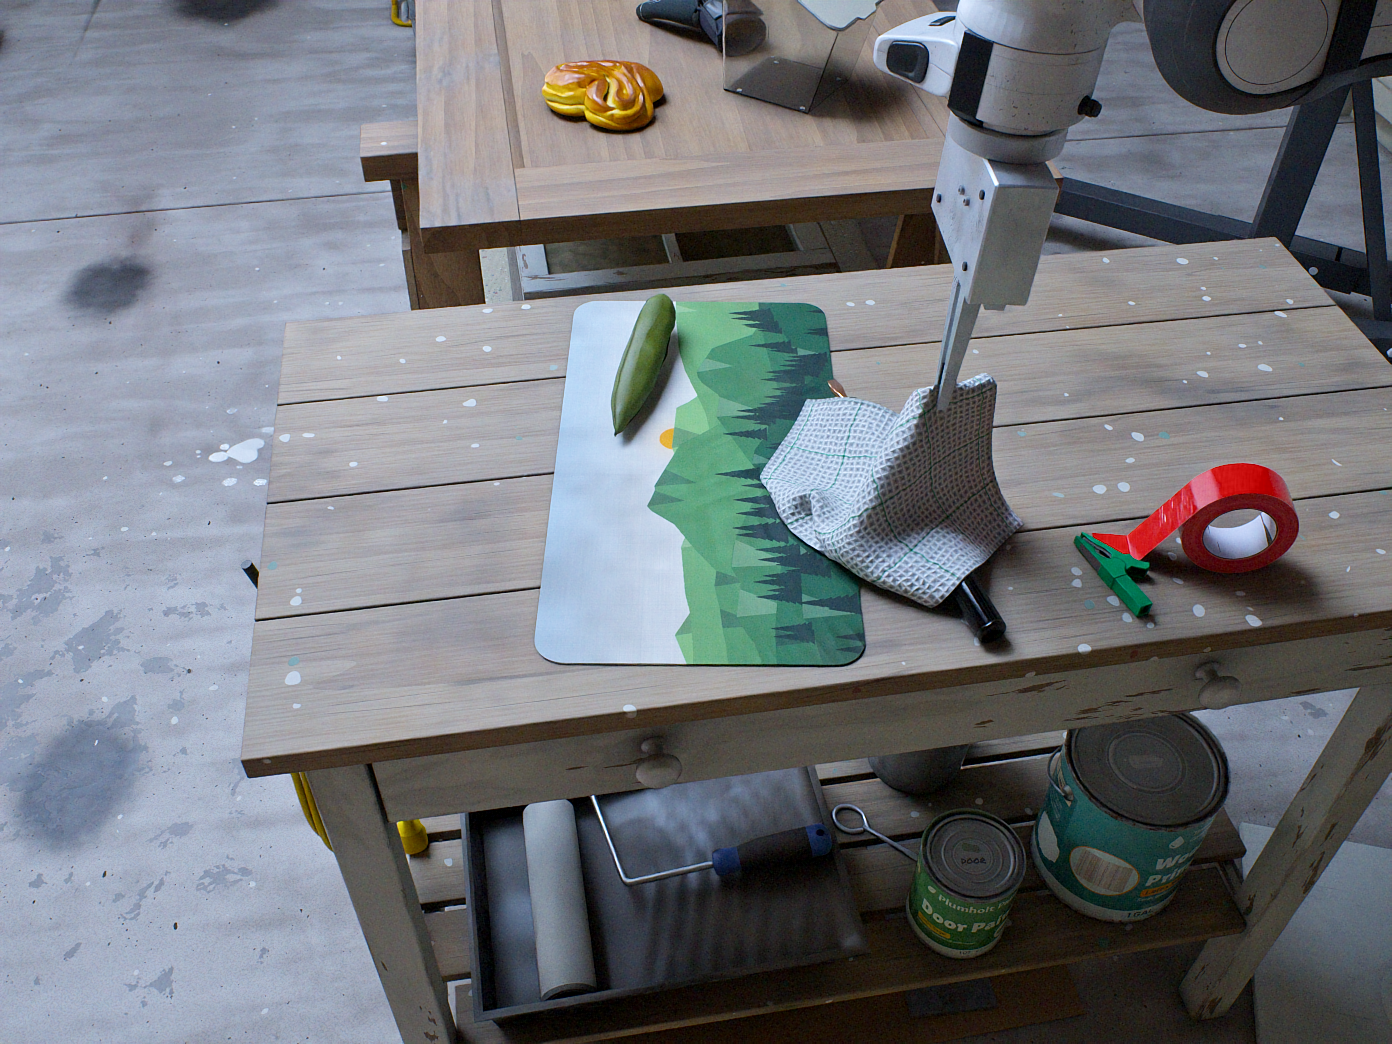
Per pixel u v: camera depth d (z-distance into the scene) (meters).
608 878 1.397
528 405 1.099
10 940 1.589
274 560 0.964
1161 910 1.391
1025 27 0.693
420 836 1.422
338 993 1.547
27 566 2.052
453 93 1.659
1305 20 0.596
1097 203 2.636
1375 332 2.304
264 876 1.660
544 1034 1.287
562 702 0.872
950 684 0.908
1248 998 1.554
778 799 1.436
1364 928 1.608
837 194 1.486
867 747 0.999
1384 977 1.549
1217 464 1.055
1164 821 1.255
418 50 1.752
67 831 1.703
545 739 0.873
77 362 2.438
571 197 1.474
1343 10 0.593
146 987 1.548
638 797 1.462
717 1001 1.314
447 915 1.379
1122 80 3.359
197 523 2.127
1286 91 0.626
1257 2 0.592
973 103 0.731
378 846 0.977
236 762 1.787
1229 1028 1.526
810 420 1.069
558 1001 1.246
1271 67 0.611
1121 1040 1.515
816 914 1.334
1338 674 1.044
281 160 3.002
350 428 1.075
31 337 2.495
